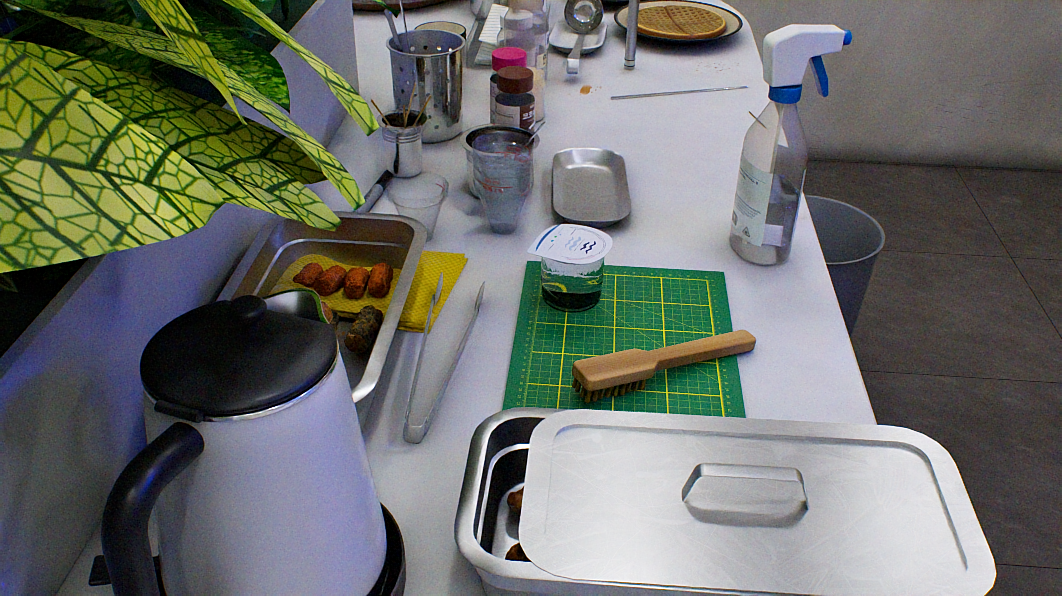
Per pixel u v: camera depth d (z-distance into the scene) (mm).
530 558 667
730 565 667
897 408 2308
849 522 700
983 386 2383
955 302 2689
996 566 1913
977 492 2081
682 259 1123
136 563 534
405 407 898
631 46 1601
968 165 3408
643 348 974
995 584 1876
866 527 696
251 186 579
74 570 735
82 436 739
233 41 830
